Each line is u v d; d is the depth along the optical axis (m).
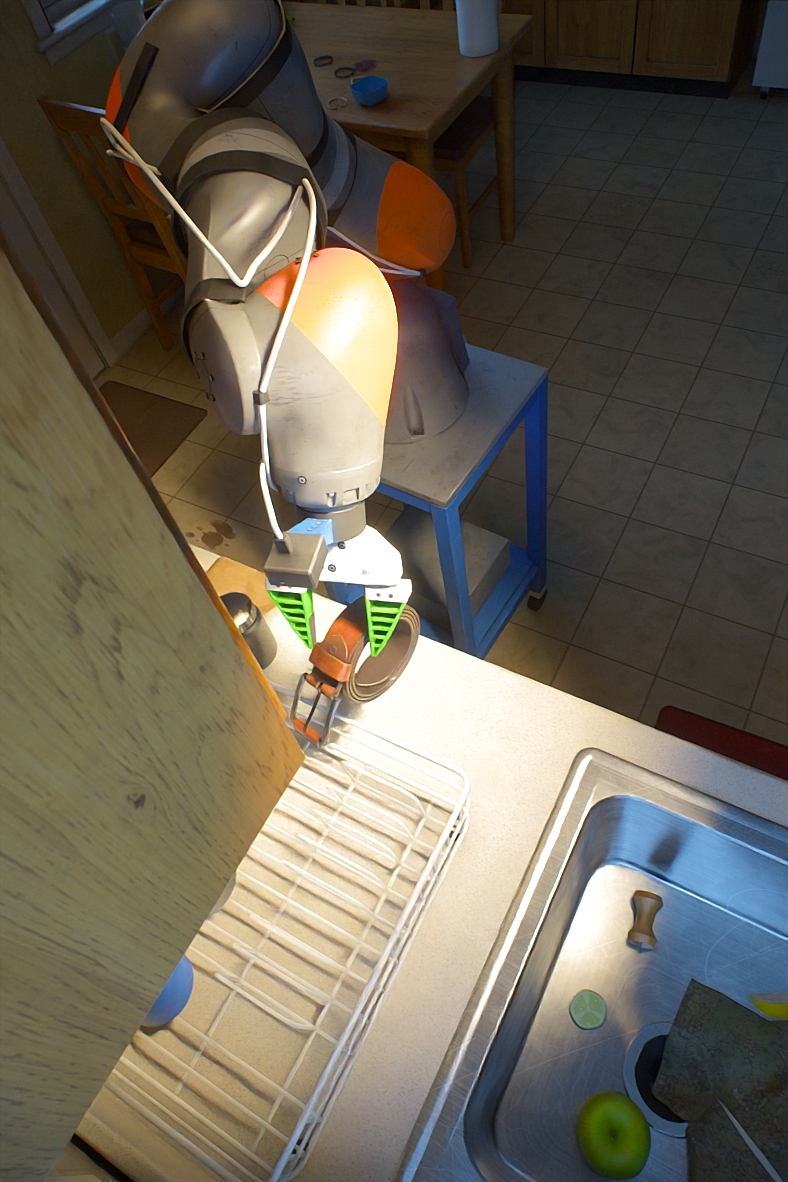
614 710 1.944
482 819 0.914
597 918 1.012
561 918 0.947
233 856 0.449
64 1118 0.381
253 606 0.999
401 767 0.965
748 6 3.339
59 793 0.304
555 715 0.976
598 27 3.521
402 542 1.929
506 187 2.972
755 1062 0.892
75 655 0.288
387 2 2.878
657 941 0.987
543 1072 0.924
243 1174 0.751
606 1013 0.945
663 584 2.133
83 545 0.275
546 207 3.257
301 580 0.647
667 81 3.618
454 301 1.433
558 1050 0.935
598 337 2.748
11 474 0.240
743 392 2.501
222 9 0.757
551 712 0.979
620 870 1.041
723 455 2.363
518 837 0.897
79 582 0.279
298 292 0.598
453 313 1.443
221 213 0.668
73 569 0.274
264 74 0.795
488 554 1.871
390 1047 0.795
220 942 0.876
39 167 2.541
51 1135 0.376
